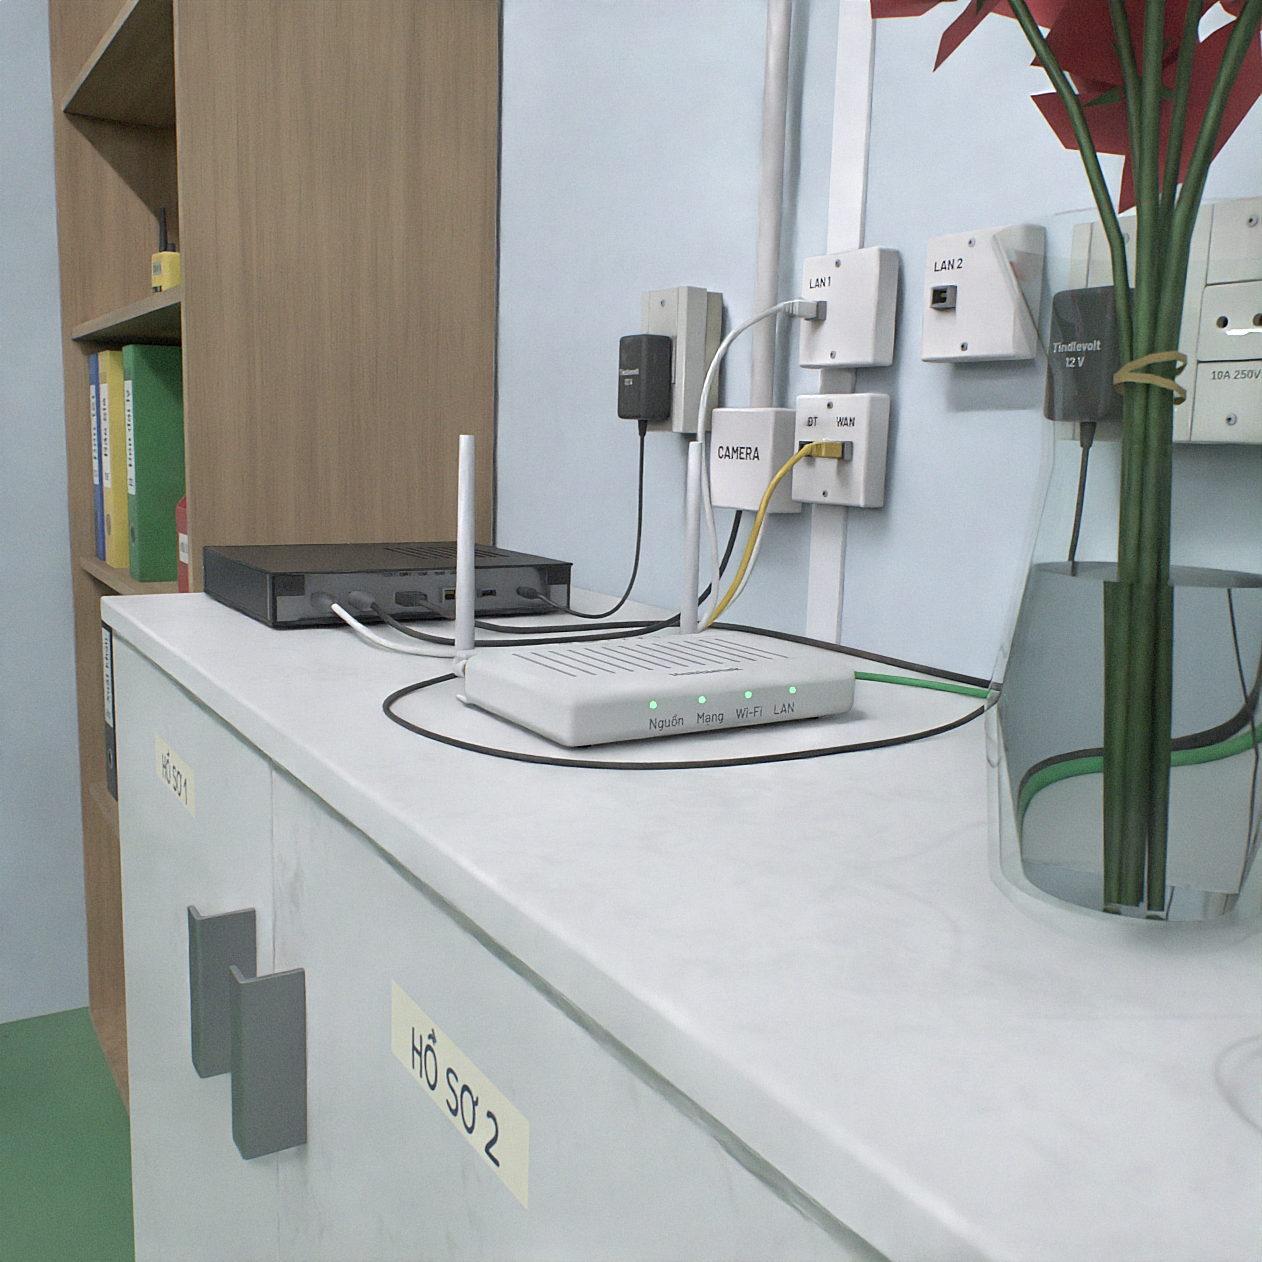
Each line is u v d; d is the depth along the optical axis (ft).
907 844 1.558
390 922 1.743
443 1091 1.605
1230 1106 0.952
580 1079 1.285
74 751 6.776
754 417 3.091
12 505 6.430
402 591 3.235
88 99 5.861
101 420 6.054
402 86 4.240
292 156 4.079
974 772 1.917
